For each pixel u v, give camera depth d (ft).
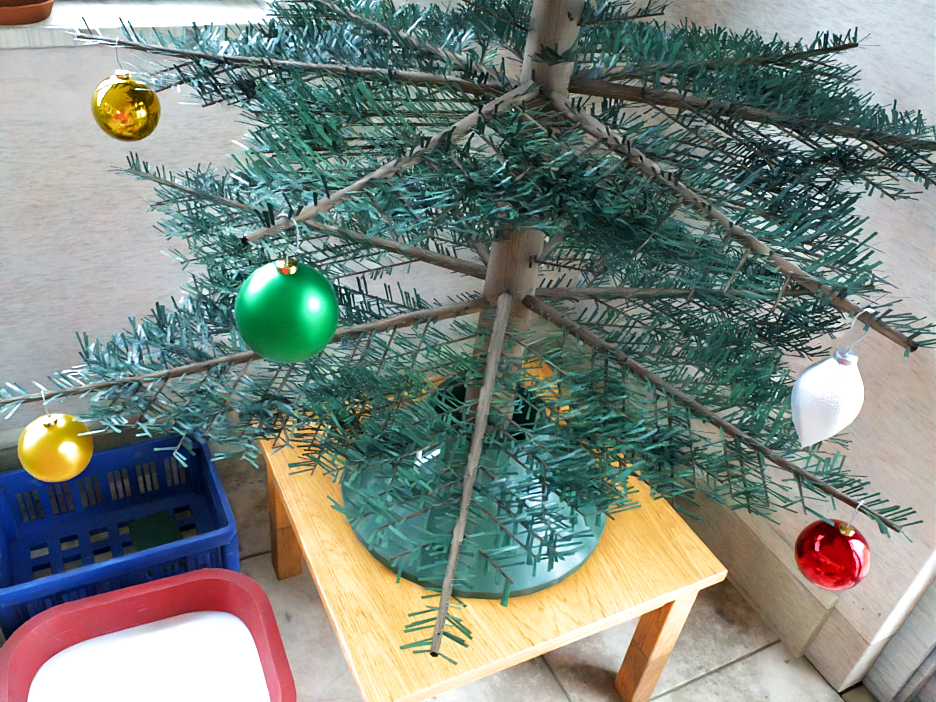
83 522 4.170
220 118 3.633
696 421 4.469
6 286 3.631
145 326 2.480
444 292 4.825
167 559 3.625
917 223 3.084
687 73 2.536
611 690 3.762
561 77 2.300
